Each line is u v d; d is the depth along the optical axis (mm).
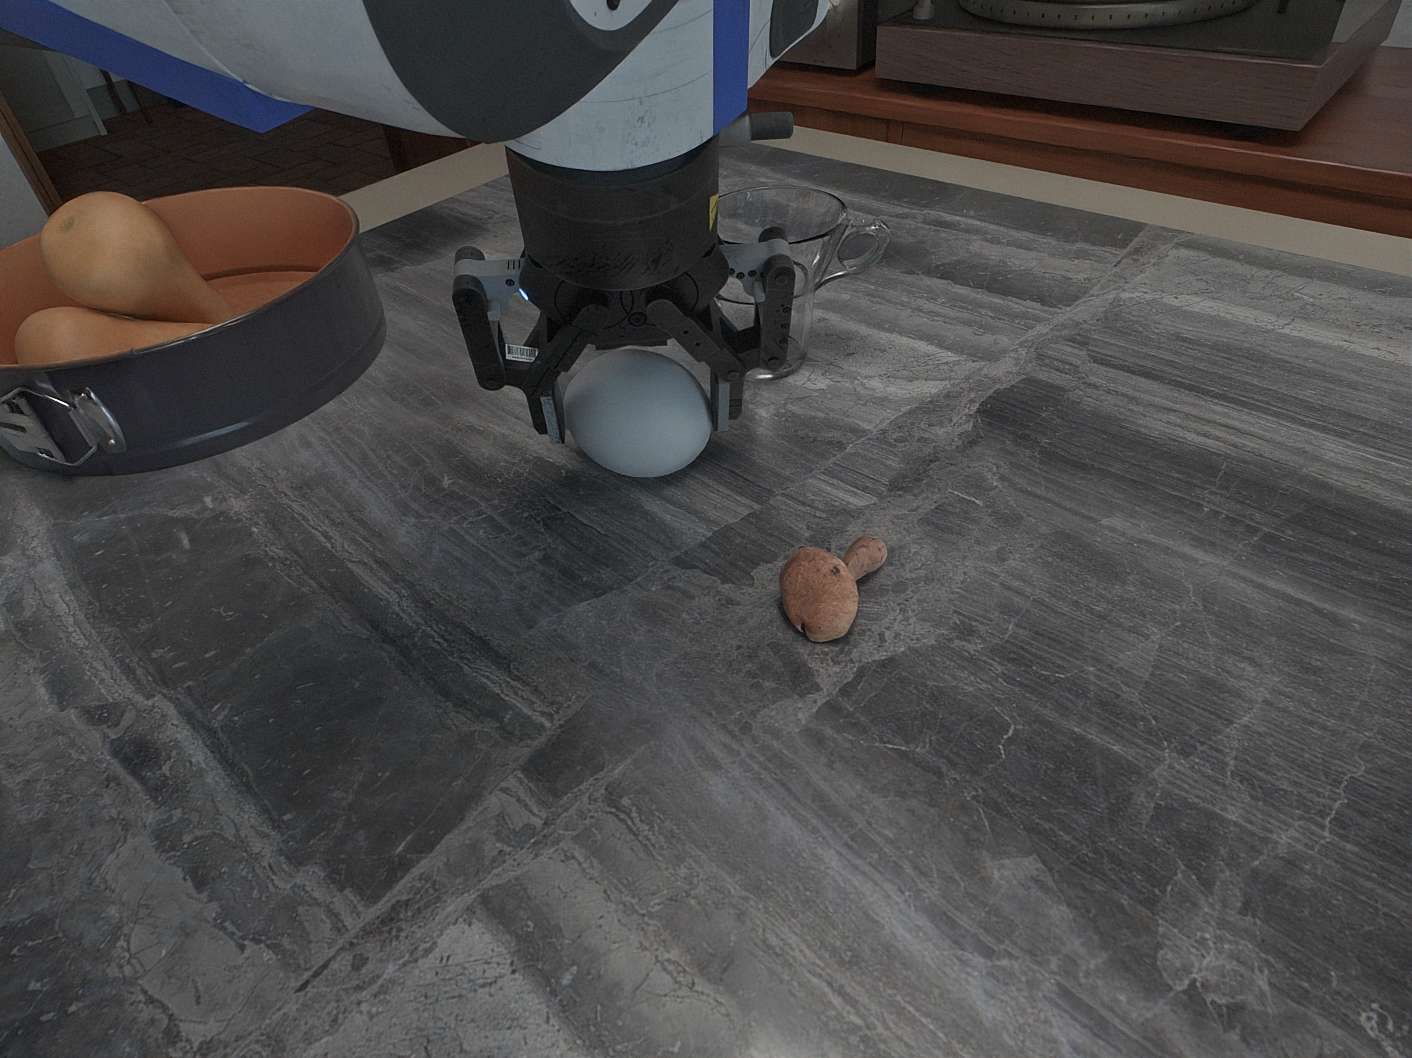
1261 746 311
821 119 1060
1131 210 662
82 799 331
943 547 400
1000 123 917
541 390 393
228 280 668
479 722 344
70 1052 263
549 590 397
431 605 396
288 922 288
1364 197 760
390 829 311
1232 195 823
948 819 299
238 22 151
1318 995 250
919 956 266
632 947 274
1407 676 329
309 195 614
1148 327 531
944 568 389
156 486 482
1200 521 400
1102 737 319
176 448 488
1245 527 395
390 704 354
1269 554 381
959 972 261
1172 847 286
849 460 454
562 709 346
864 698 339
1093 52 833
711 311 385
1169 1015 249
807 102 1050
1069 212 666
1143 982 256
